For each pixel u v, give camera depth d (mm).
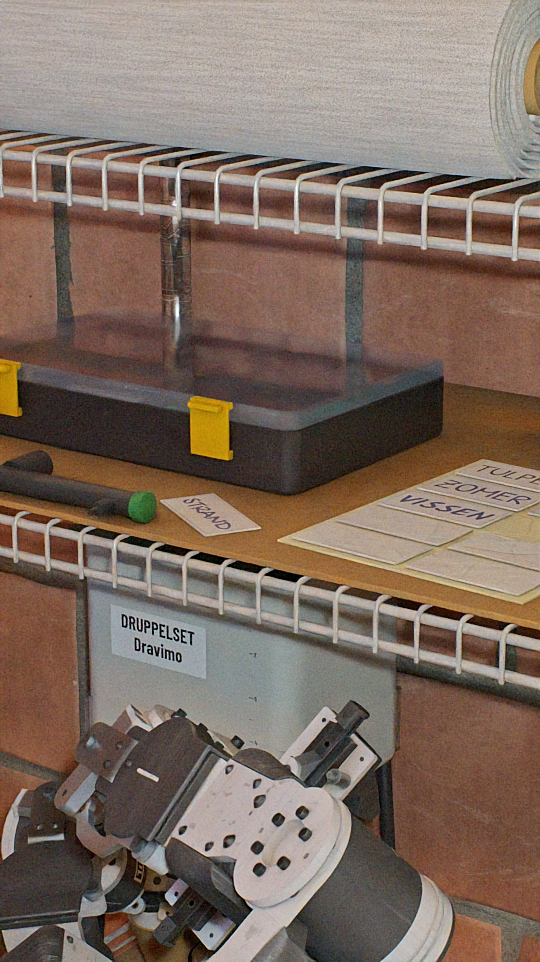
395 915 895
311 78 1118
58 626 1943
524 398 1556
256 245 1708
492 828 1712
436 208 1603
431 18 1077
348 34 1103
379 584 1171
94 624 1621
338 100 1113
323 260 1673
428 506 1297
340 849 881
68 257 1829
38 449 1432
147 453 1383
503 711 1678
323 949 897
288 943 871
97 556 1601
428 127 1088
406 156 1114
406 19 1085
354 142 1126
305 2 1124
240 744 1149
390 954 897
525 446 1434
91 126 1240
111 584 1600
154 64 1179
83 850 1374
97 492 1286
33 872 1363
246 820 935
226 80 1152
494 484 1340
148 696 1605
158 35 1175
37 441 1443
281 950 870
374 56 1093
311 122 1132
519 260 1572
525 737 1672
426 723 1725
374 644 1169
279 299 1708
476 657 1680
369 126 1111
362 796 1231
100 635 1619
